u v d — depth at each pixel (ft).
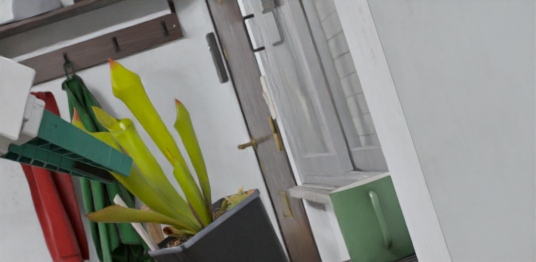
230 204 3.190
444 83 3.503
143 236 3.115
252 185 15.938
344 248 9.688
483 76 3.513
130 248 15.562
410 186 3.724
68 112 15.761
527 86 3.523
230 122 15.938
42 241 15.684
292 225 13.290
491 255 3.499
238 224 3.004
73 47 15.728
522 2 3.530
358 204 5.554
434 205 3.490
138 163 3.143
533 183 3.516
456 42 3.509
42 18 15.121
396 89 3.490
